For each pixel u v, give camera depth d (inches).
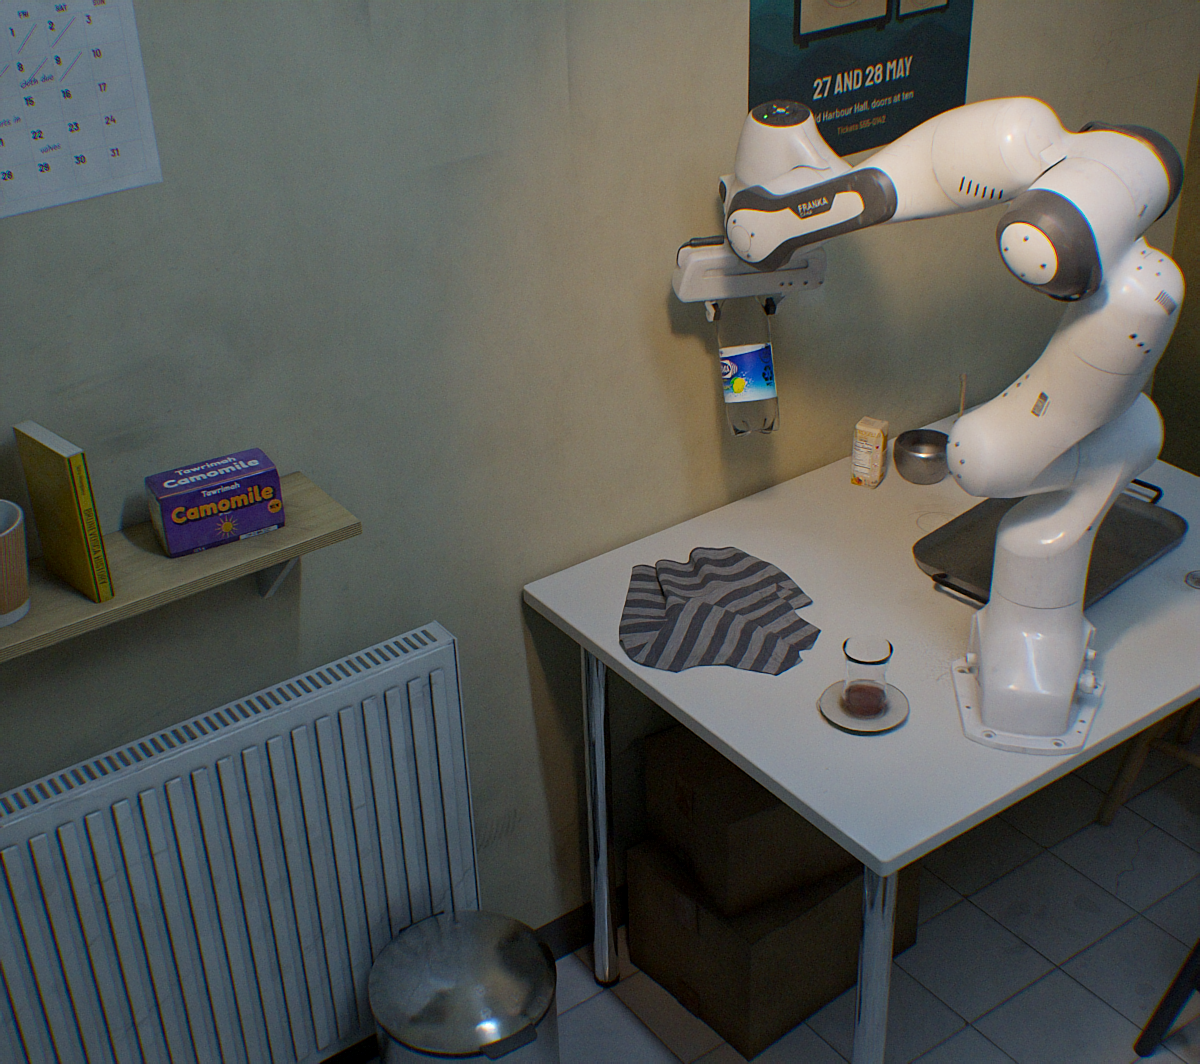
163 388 74.60
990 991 103.66
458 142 78.44
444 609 89.61
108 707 79.66
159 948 82.02
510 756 97.14
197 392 75.68
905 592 89.63
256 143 72.50
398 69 75.07
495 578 90.86
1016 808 118.50
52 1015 79.81
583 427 90.20
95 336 71.73
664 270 89.08
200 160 71.31
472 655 92.16
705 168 87.91
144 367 73.65
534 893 103.28
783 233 74.77
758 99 88.07
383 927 90.98
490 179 80.31
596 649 86.69
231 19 69.62
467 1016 83.62
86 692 78.61
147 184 70.31
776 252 75.69
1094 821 117.02
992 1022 101.49
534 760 98.47
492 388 85.49
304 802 83.74
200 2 68.56
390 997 85.07
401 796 87.49
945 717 79.99
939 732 79.00
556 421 88.90
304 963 88.30
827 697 80.86
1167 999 95.97
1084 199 63.87
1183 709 117.41
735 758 78.72
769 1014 98.92
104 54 67.07
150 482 73.54
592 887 101.24
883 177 70.20
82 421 72.96
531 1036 83.44
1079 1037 100.24
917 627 86.70
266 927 85.94
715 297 85.24
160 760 77.91
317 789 84.20
